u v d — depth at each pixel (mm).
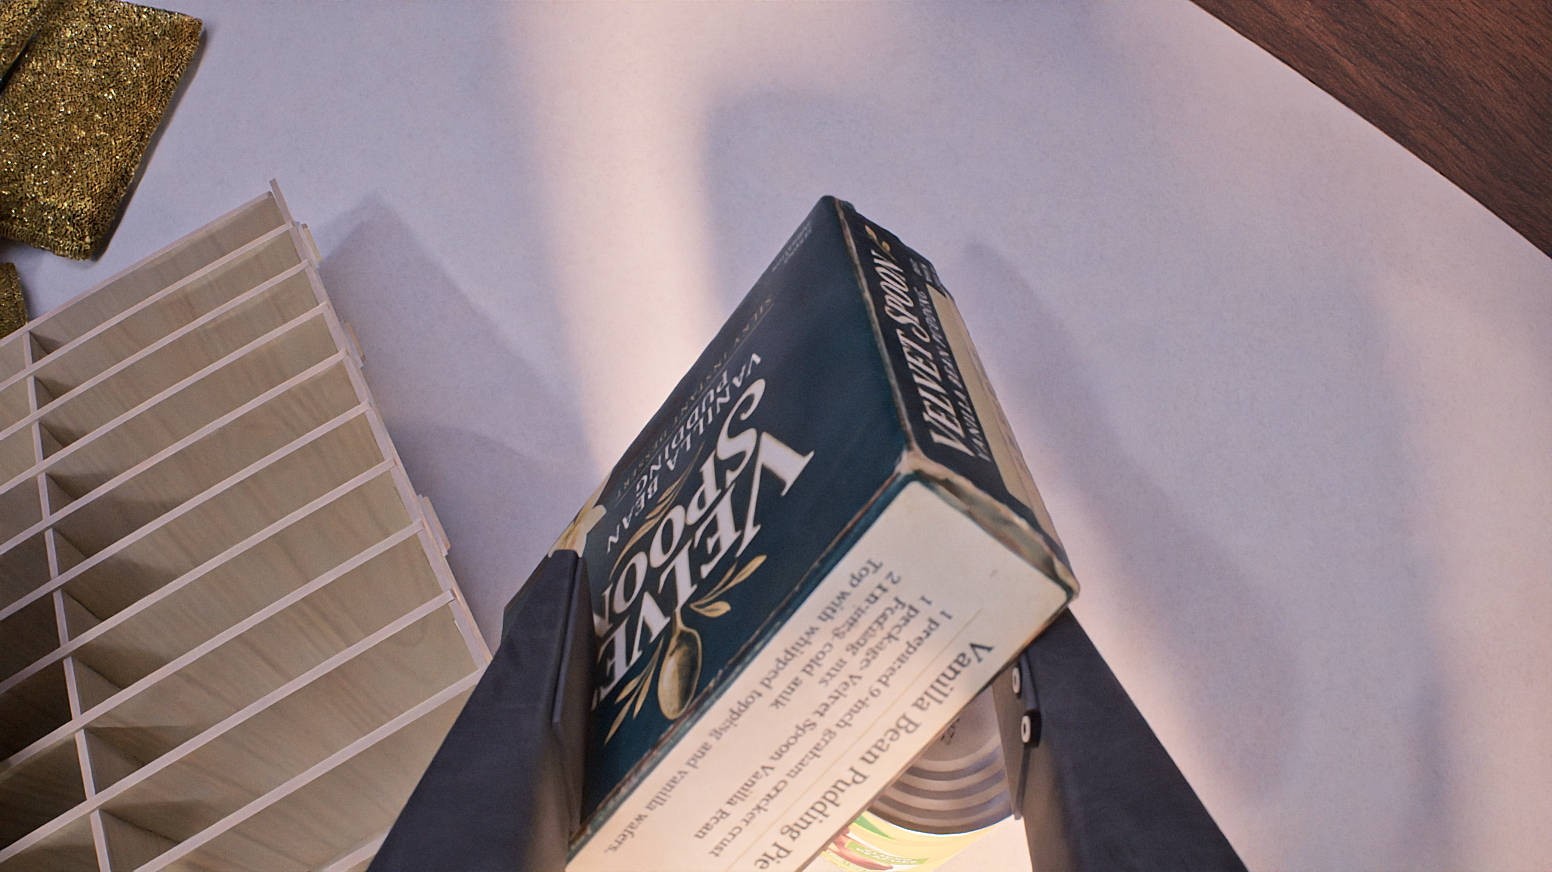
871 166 515
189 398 362
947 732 328
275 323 396
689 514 203
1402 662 448
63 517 330
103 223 476
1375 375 493
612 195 503
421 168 503
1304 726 437
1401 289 510
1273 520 466
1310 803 426
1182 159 527
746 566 179
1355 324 502
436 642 309
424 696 335
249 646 304
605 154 510
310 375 351
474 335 476
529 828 152
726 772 178
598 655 205
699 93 524
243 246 395
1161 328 495
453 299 481
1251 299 503
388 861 146
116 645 310
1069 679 168
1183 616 450
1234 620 450
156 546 328
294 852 301
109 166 476
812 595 164
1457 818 426
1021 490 174
